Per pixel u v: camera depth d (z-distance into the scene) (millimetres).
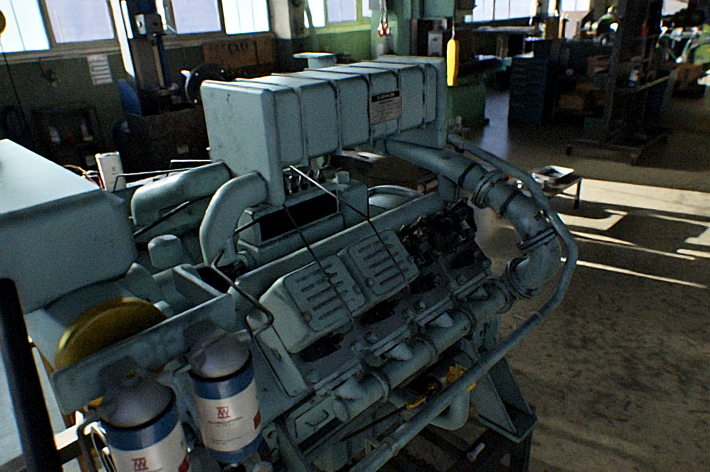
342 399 1079
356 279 1066
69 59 5727
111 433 654
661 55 11980
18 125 5545
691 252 3752
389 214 1345
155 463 680
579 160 5915
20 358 642
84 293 794
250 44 7253
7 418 2496
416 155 1555
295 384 1041
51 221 748
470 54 7443
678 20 11604
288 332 992
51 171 904
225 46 6992
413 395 1526
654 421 2303
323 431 1470
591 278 3474
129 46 5255
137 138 5397
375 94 1235
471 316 1339
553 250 1320
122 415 647
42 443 586
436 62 1394
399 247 1144
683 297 3213
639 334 2888
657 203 4633
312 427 1368
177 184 1163
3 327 664
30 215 738
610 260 3694
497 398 1597
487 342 1691
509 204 1348
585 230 4175
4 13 5292
